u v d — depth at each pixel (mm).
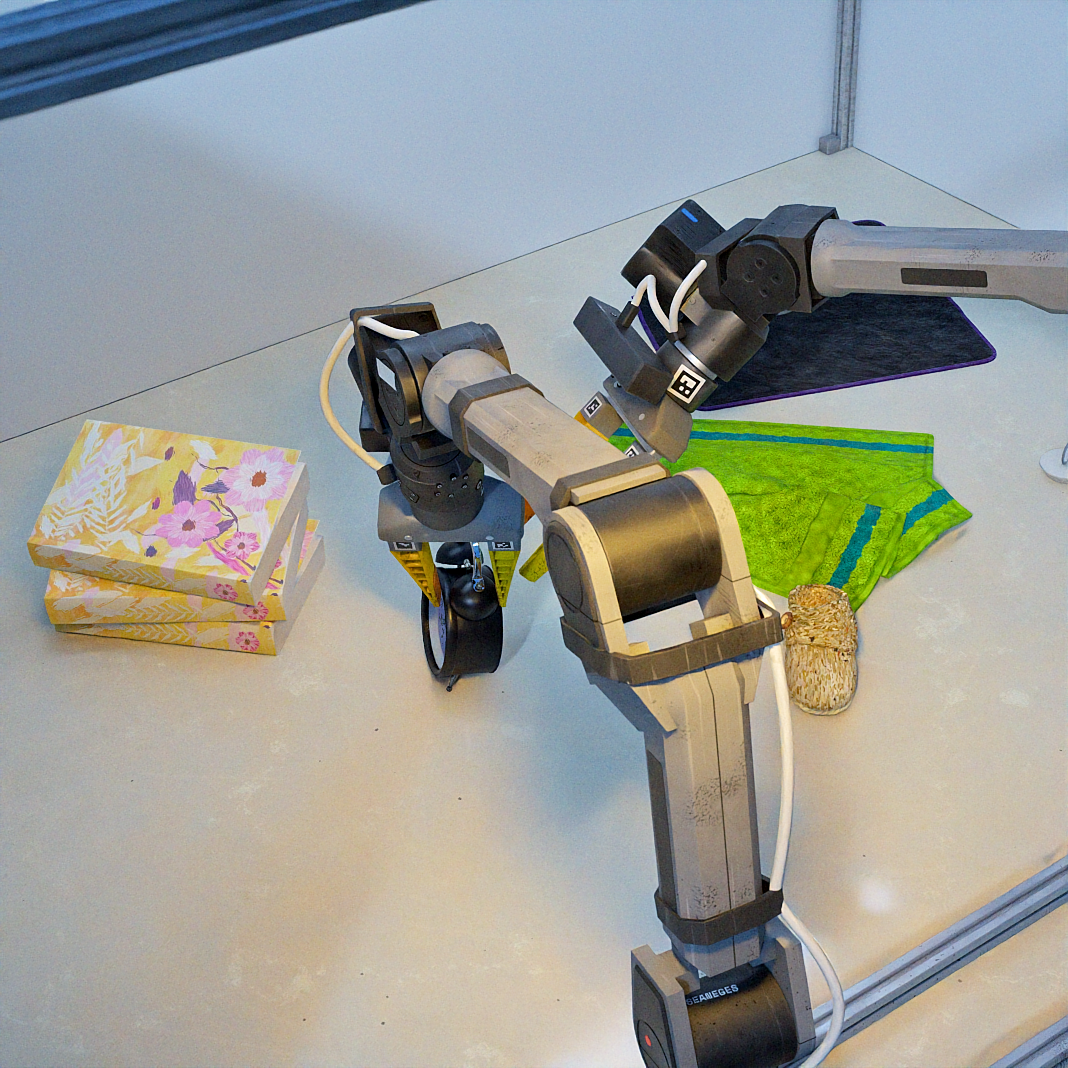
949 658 1478
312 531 1587
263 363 1901
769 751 1402
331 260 1920
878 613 1528
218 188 1804
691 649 880
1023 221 2044
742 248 1320
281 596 1494
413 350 1121
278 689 1489
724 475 1646
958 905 1271
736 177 2186
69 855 1351
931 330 1882
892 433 1733
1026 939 1244
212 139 1775
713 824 923
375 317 1209
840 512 1581
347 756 1421
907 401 1783
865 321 1903
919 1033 1186
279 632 1522
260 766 1417
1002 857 1304
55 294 1761
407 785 1393
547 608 1555
